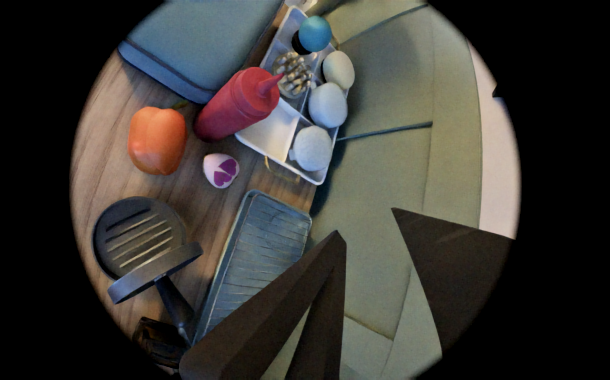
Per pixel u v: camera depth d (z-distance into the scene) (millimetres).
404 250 327
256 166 378
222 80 263
